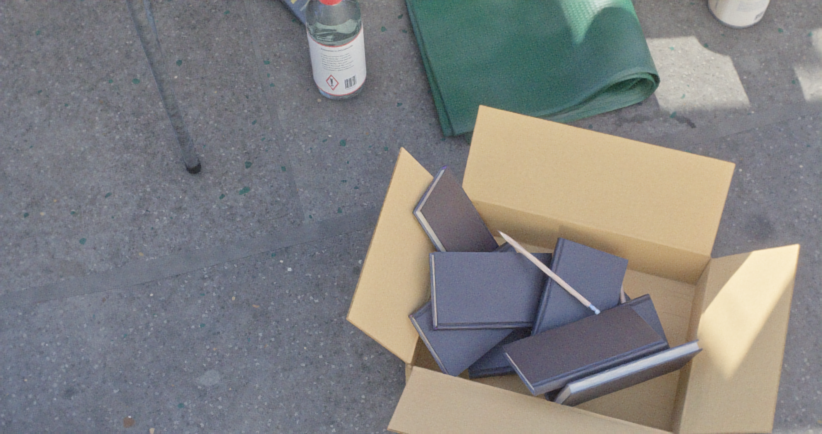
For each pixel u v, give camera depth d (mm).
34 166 1953
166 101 1746
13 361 1809
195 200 1924
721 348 1654
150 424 1765
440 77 1996
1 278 1868
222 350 1813
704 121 1977
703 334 1693
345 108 1995
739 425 1570
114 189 1934
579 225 1775
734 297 1681
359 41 1880
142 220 1909
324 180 1937
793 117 1978
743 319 1650
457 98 1974
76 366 1805
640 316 1702
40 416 1772
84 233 1900
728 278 1706
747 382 1594
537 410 1634
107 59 2041
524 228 1834
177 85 2018
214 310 1841
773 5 2076
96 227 1905
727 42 2044
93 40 2058
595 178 1741
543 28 2031
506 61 2007
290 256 1879
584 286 1750
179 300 1849
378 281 1643
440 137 1969
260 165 1950
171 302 1848
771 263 1662
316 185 1933
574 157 1736
